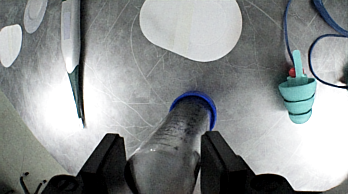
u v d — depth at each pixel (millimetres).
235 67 171
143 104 185
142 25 178
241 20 166
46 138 212
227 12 166
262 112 171
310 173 169
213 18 168
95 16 185
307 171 169
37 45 200
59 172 1284
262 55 167
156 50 179
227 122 176
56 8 192
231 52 171
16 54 208
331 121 162
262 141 174
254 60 168
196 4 168
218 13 167
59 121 204
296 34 161
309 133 166
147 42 180
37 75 204
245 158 177
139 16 179
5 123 1376
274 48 165
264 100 170
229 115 176
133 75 184
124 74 185
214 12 167
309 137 167
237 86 172
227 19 167
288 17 161
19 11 205
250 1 164
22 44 207
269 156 174
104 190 53
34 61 203
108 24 183
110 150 72
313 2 155
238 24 166
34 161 1346
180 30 172
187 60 176
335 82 158
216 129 178
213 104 165
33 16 197
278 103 169
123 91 187
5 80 221
